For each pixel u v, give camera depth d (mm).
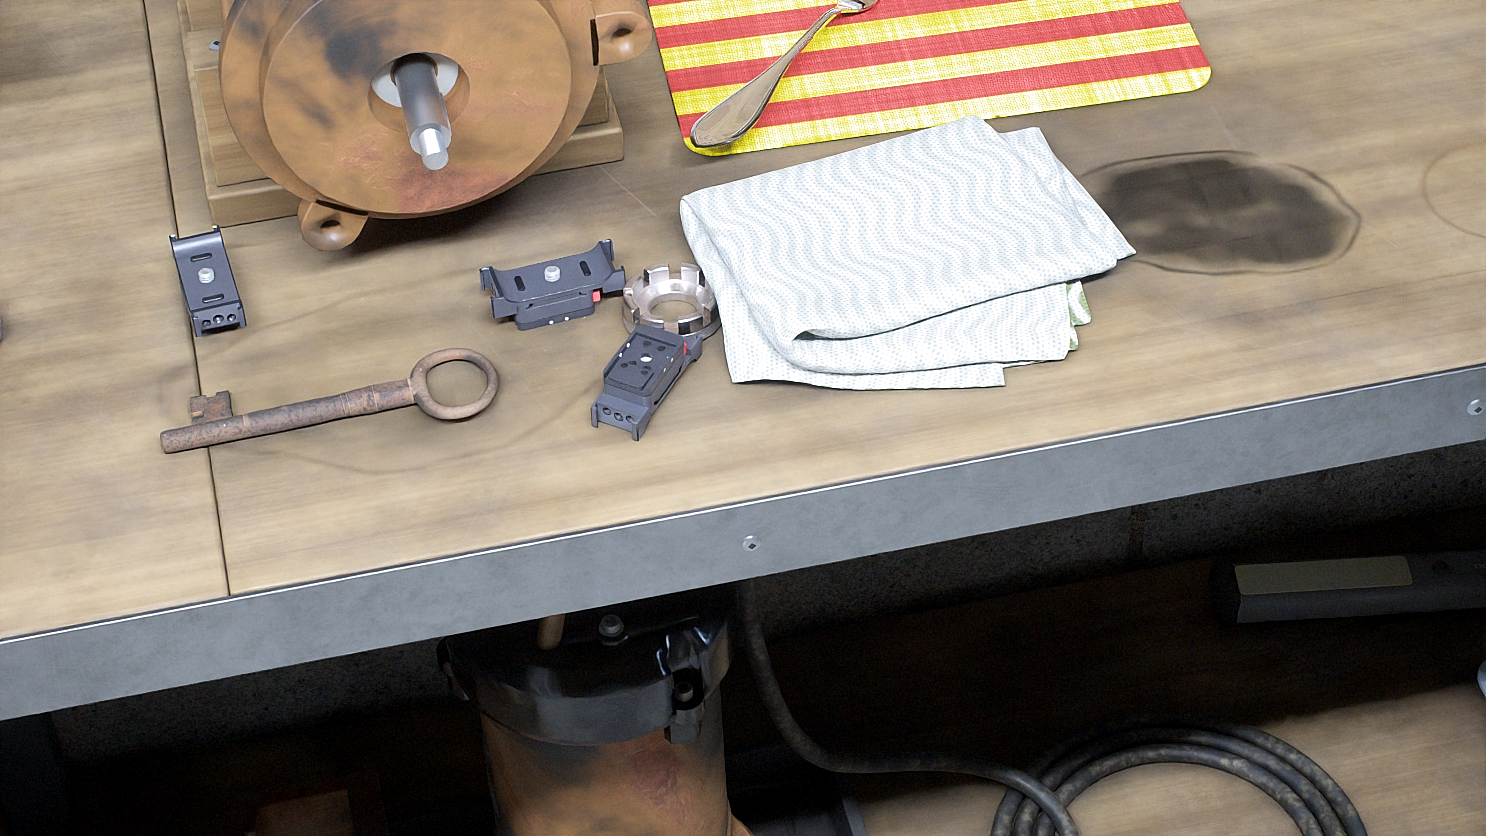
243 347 1253
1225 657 2104
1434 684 2080
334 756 2067
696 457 1196
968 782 2031
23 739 1974
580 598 1191
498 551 1164
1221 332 1239
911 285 1233
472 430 1212
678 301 1265
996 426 1203
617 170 1330
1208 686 2085
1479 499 2235
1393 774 2023
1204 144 1328
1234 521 2192
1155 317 1247
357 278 1283
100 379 1242
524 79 1197
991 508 1209
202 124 1334
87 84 1389
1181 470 1220
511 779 1672
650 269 1260
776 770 2021
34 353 1255
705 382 1228
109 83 1389
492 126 1209
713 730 1682
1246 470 1228
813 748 1876
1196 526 2187
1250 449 1220
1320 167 1314
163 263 1294
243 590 1153
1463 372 1218
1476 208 1290
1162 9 1398
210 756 2071
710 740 1681
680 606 1603
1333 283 1258
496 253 1291
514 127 1212
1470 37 1378
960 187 1281
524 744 1632
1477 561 2126
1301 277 1262
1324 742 2046
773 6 1410
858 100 1356
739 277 1235
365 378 1237
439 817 1979
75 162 1347
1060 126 1341
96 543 1173
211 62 1263
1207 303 1252
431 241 1299
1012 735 2059
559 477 1191
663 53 1387
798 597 2140
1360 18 1391
